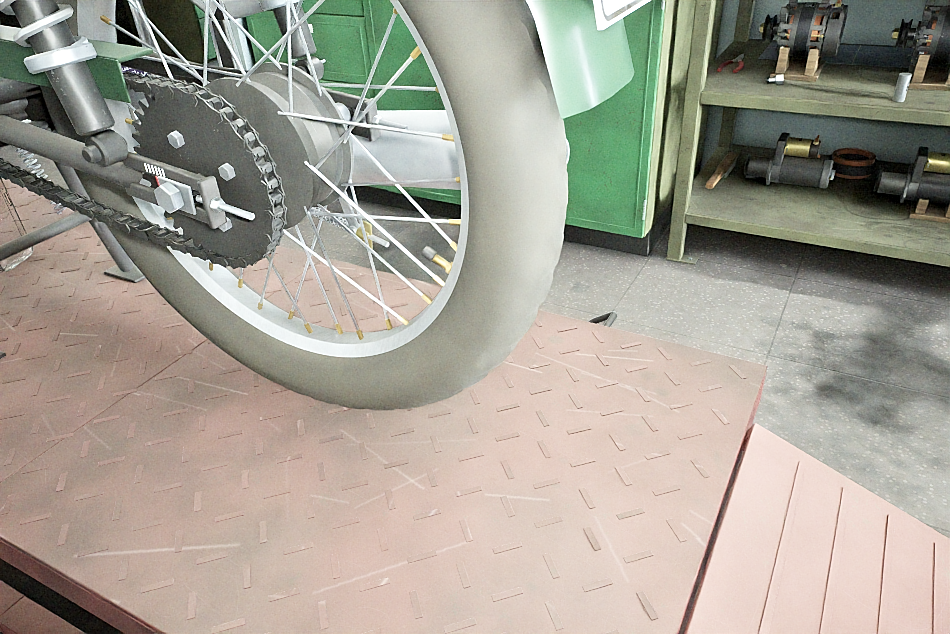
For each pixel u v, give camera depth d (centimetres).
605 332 95.8
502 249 55.9
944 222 188.3
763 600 63.9
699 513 69.6
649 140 188.2
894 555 72.1
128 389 90.8
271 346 80.4
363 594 64.0
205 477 77.1
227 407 86.8
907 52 200.4
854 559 70.2
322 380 77.2
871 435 147.1
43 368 95.6
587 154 198.9
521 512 70.8
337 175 67.8
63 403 89.1
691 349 91.7
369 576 65.5
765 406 156.0
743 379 86.2
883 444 144.9
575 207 209.4
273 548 68.7
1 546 73.5
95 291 112.2
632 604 61.8
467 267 59.6
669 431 79.3
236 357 83.3
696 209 202.9
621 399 84.2
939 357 167.2
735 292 195.0
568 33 43.9
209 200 58.0
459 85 50.3
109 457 80.6
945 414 151.3
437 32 49.0
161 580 66.4
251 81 63.2
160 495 75.3
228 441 81.7
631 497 71.7
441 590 63.9
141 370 93.9
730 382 85.8
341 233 238.0
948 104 163.5
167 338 100.1
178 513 73.1
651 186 198.9
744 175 220.9
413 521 70.5
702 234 224.1
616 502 71.2
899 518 75.9
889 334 175.6
